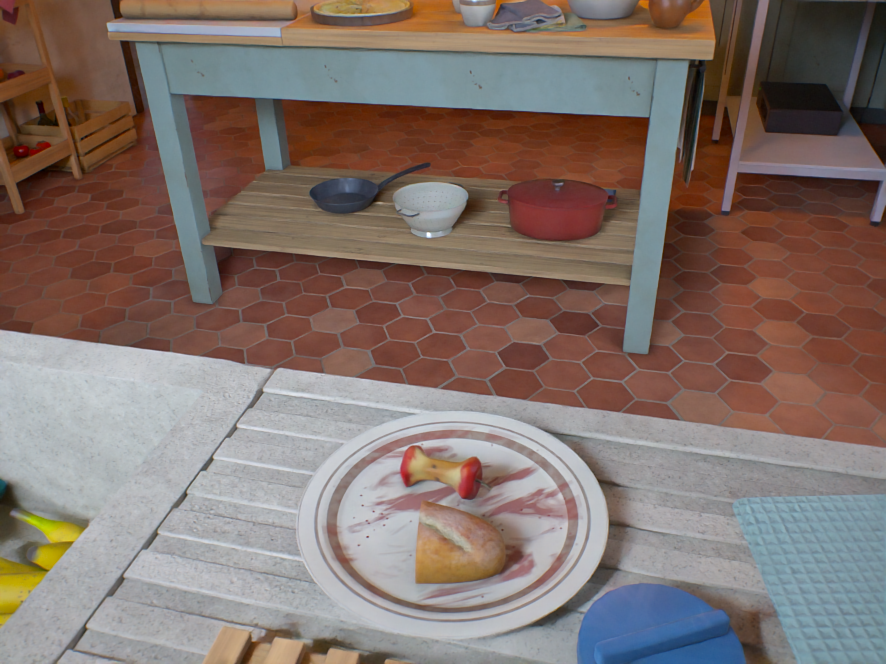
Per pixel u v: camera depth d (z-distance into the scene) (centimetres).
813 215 313.0
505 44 191.5
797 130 326.1
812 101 330.8
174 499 56.8
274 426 64.0
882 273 270.9
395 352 236.4
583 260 233.8
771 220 309.8
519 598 47.1
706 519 54.2
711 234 300.5
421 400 66.1
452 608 47.0
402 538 52.3
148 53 220.9
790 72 398.7
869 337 237.1
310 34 202.3
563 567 48.9
